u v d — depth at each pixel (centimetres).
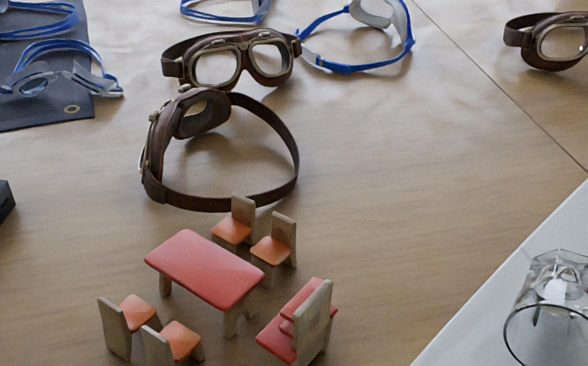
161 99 95.3
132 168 81.6
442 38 112.2
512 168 82.0
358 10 115.5
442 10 121.8
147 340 53.7
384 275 66.9
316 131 88.6
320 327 54.9
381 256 69.1
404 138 87.3
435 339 60.3
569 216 74.4
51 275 66.8
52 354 59.0
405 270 67.5
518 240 71.3
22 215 74.3
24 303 63.8
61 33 112.5
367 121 90.7
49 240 71.0
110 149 84.9
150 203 76.1
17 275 66.8
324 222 73.5
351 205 75.9
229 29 114.9
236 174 80.7
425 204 76.2
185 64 93.7
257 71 93.9
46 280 66.2
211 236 71.5
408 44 103.2
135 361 58.3
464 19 118.5
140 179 79.8
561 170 81.7
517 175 80.8
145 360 58.4
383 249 70.0
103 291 65.0
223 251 62.1
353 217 74.2
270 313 62.8
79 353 59.1
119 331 56.4
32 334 60.8
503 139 87.2
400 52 107.9
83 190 78.0
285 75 97.8
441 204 76.2
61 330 61.1
